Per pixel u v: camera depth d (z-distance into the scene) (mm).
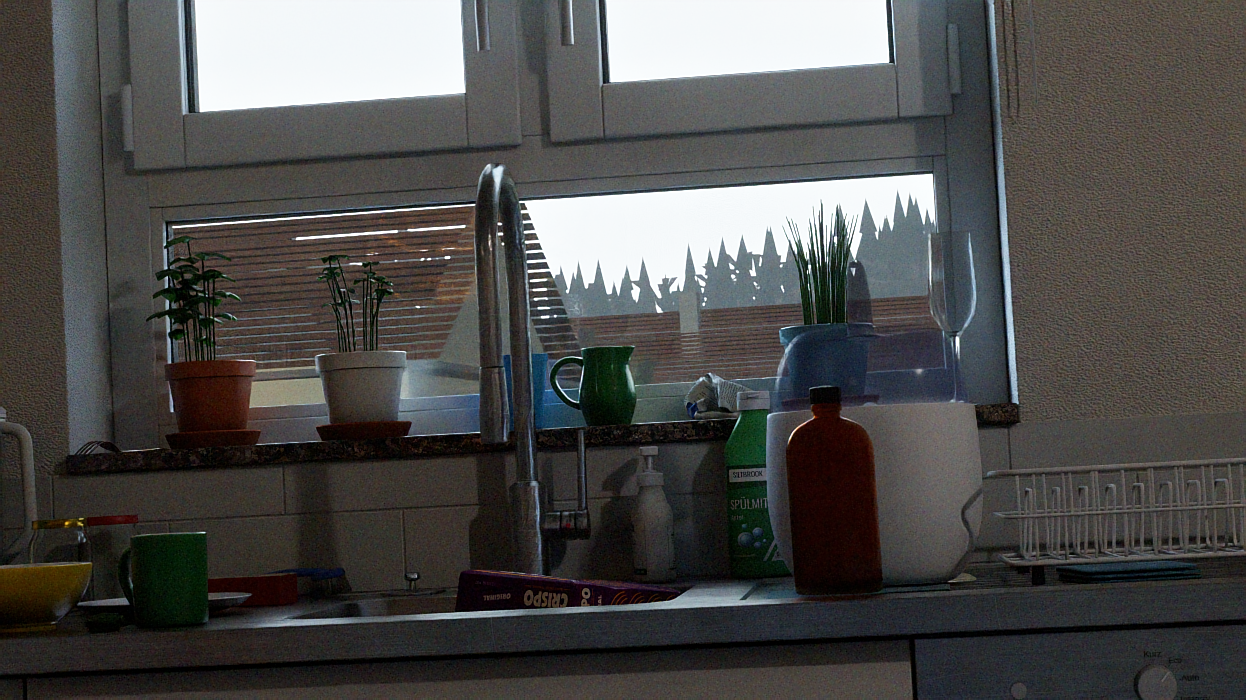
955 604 2238
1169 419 2815
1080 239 2845
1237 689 2235
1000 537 2831
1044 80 2859
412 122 3100
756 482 2795
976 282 3025
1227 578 2275
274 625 2332
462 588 2578
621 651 2305
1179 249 2831
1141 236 2837
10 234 2999
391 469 2920
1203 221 2829
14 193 3001
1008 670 2260
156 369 3149
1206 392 2819
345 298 3005
